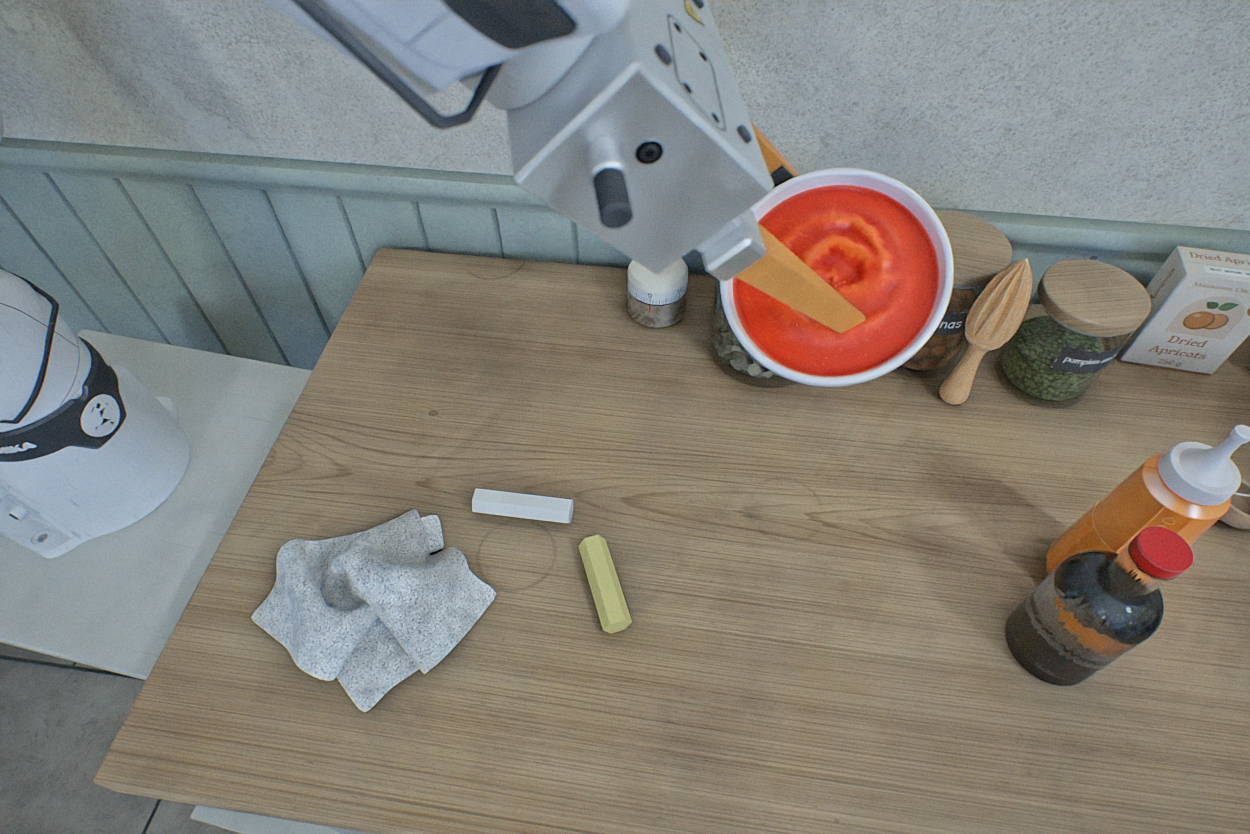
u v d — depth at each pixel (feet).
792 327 1.093
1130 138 2.139
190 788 1.629
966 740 1.674
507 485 2.116
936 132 2.207
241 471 2.364
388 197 2.645
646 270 2.384
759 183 0.732
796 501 2.072
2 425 1.879
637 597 1.898
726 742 1.677
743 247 0.785
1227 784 1.612
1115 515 1.646
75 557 2.179
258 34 2.269
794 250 1.107
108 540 2.213
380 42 0.595
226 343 3.486
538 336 2.486
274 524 2.044
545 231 2.684
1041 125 2.146
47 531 2.207
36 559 2.176
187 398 2.557
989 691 1.741
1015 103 2.107
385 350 2.454
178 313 3.360
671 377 2.366
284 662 1.803
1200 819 1.571
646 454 2.178
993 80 2.065
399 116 2.424
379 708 1.732
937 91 2.111
